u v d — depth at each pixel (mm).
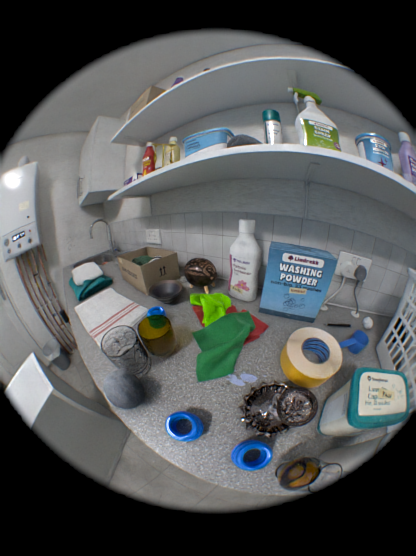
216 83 149
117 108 395
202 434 118
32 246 382
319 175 239
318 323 344
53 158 337
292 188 365
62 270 758
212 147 287
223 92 196
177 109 282
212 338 330
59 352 595
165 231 714
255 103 243
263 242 485
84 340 260
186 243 670
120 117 532
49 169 363
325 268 285
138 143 499
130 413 130
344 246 333
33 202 291
